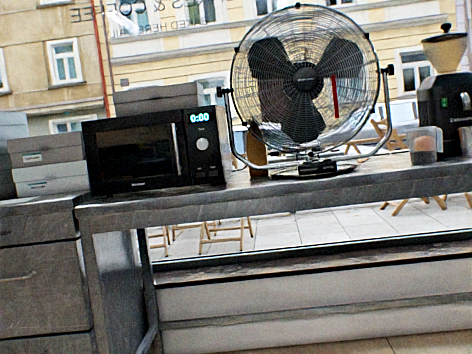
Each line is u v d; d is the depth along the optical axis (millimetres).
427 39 1857
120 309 2064
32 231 1715
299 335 2427
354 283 2389
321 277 2396
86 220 1692
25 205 1694
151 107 1822
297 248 2604
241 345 2448
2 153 1948
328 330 2416
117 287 2060
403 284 2376
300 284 2405
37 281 1727
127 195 1829
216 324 2373
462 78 1817
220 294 2433
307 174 1664
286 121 1749
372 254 2479
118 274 2090
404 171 1610
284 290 2412
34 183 1917
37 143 1902
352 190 1633
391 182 1616
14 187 2015
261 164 1898
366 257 2442
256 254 2614
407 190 1622
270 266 2489
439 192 1617
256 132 1783
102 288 1729
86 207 1682
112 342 1931
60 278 1721
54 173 1907
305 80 1722
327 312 2337
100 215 1683
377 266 2356
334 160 1811
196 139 1746
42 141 1900
